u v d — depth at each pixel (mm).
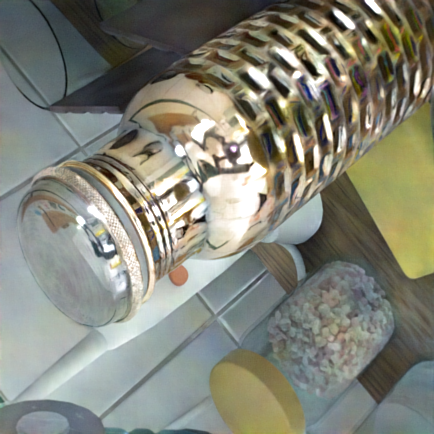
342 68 328
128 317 288
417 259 488
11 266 568
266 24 331
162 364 580
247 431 529
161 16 441
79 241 266
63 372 464
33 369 543
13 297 559
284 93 310
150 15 444
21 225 285
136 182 282
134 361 571
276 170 303
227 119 294
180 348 591
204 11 440
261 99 303
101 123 648
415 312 556
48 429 96
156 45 419
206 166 292
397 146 461
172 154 291
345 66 328
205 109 294
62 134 630
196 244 300
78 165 281
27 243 285
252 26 334
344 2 347
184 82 301
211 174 292
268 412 502
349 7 345
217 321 611
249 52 316
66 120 637
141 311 491
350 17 340
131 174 282
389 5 354
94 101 490
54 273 280
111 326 482
